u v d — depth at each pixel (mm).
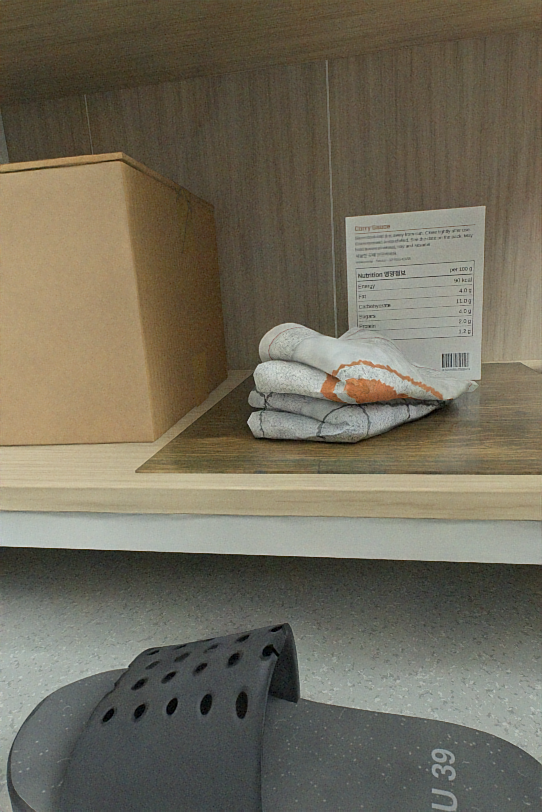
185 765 212
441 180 597
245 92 611
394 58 576
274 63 589
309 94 600
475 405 424
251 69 602
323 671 327
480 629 356
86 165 345
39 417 392
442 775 225
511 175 583
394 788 222
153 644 362
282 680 272
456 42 563
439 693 304
